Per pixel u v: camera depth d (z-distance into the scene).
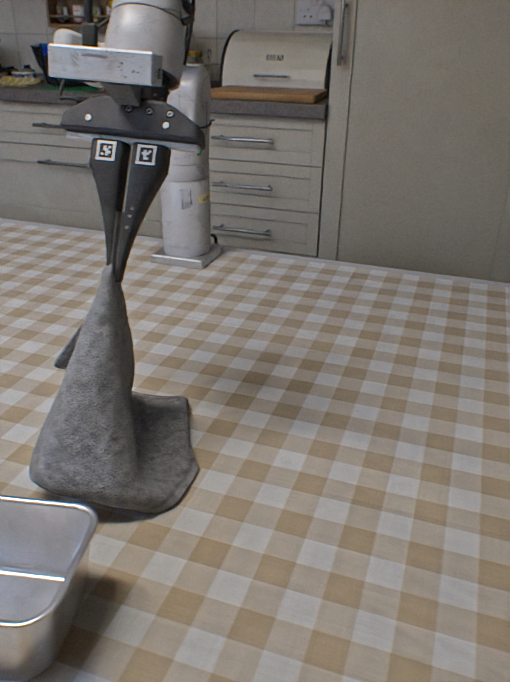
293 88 2.005
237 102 1.865
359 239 1.977
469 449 0.686
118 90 0.546
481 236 1.857
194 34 2.278
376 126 1.813
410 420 0.735
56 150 2.165
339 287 1.101
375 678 0.445
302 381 0.811
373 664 0.455
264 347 0.895
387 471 0.651
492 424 0.730
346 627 0.482
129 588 0.512
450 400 0.775
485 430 0.719
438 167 1.809
